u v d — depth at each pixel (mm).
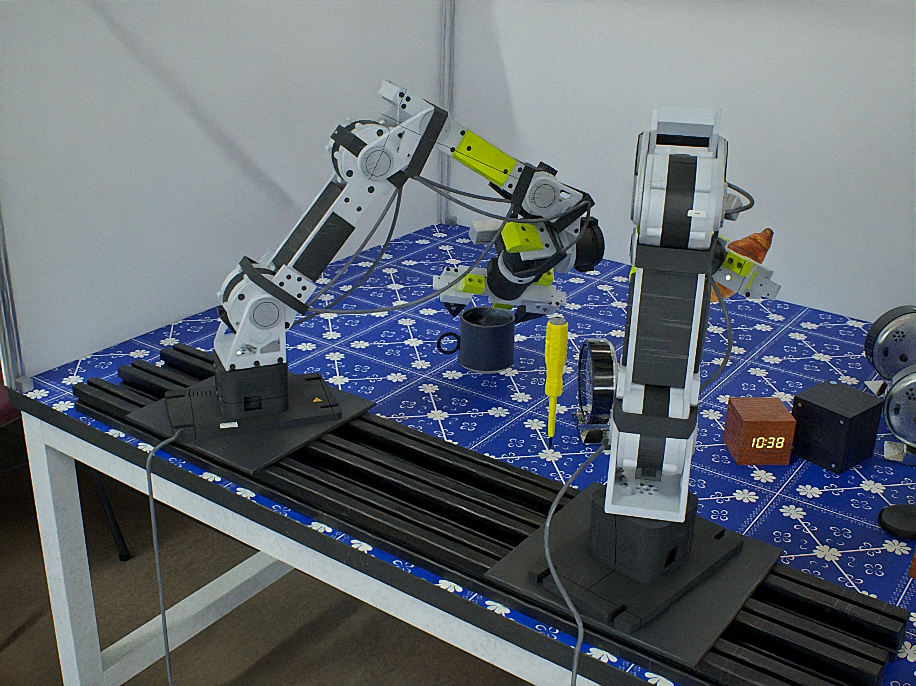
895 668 1019
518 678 2094
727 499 1298
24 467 2784
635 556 1039
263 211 1871
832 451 1357
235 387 1320
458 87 2200
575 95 2048
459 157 1328
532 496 1226
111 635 2178
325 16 1874
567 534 1136
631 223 2063
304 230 1320
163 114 1638
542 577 1060
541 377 1606
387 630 2218
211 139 1730
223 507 1324
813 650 982
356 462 1277
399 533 1151
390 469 1275
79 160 1534
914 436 1379
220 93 1721
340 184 1345
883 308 1827
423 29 2110
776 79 1813
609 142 2036
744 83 1848
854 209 1804
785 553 1194
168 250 1715
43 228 1514
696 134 994
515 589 1050
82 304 1603
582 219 1476
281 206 1905
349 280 1972
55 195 1516
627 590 1031
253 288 1290
